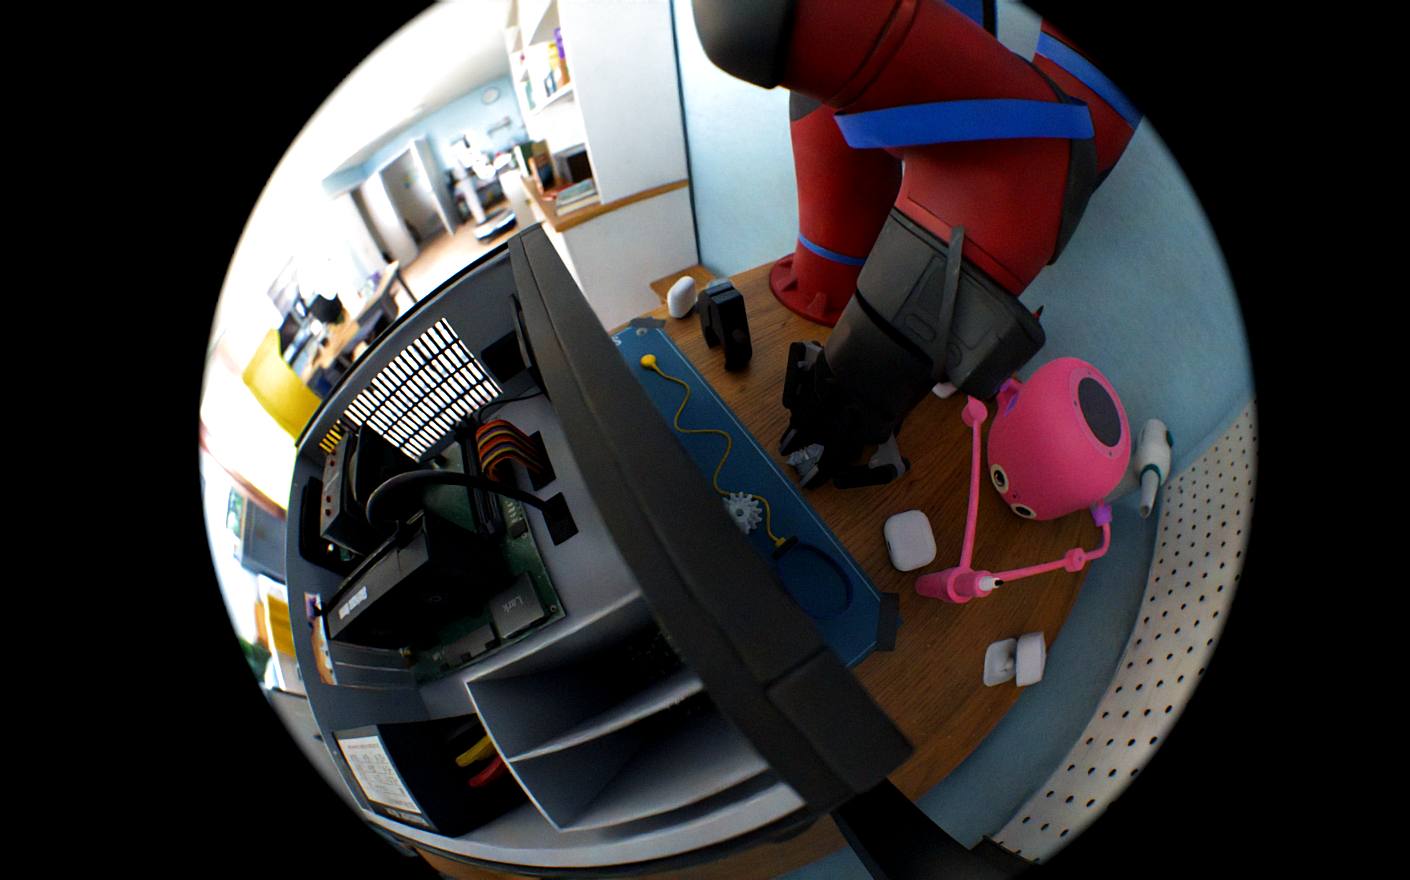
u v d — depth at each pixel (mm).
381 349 179
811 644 73
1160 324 115
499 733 74
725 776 74
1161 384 142
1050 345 310
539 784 66
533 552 249
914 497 294
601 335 131
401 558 135
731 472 315
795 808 53
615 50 357
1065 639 195
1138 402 191
